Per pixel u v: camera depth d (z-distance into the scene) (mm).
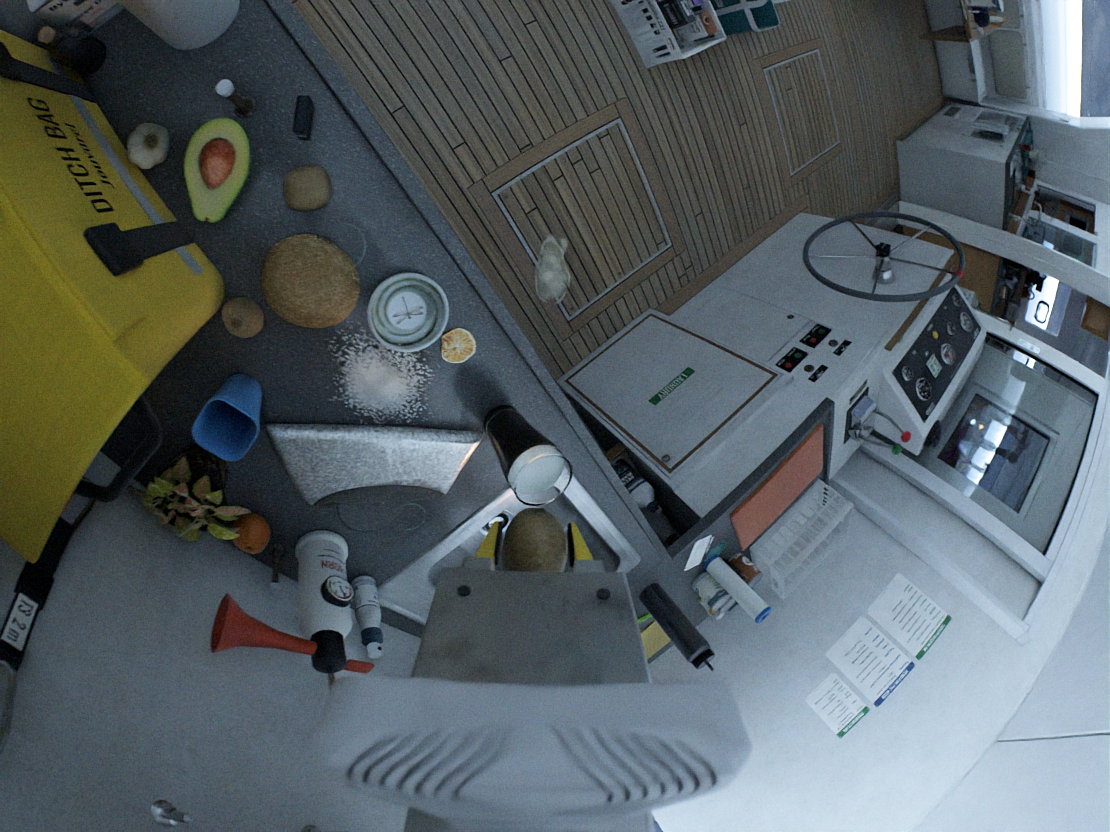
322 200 347
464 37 960
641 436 1331
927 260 1263
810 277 1557
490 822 66
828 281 1294
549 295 1548
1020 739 449
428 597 725
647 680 129
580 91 1193
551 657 139
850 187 1999
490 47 1007
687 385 1375
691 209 1620
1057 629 634
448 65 994
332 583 475
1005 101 1601
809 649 1217
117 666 219
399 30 874
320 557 518
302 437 458
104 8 118
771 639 1317
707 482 1134
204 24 188
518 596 169
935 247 1275
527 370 587
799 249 1710
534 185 1312
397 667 641
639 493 1257
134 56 183
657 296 1770
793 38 1342
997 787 376
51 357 129
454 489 632
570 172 1338
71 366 139
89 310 138
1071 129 1041
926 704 843
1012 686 656
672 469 1186
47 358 127
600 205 1448
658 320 1688
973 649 846
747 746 60
